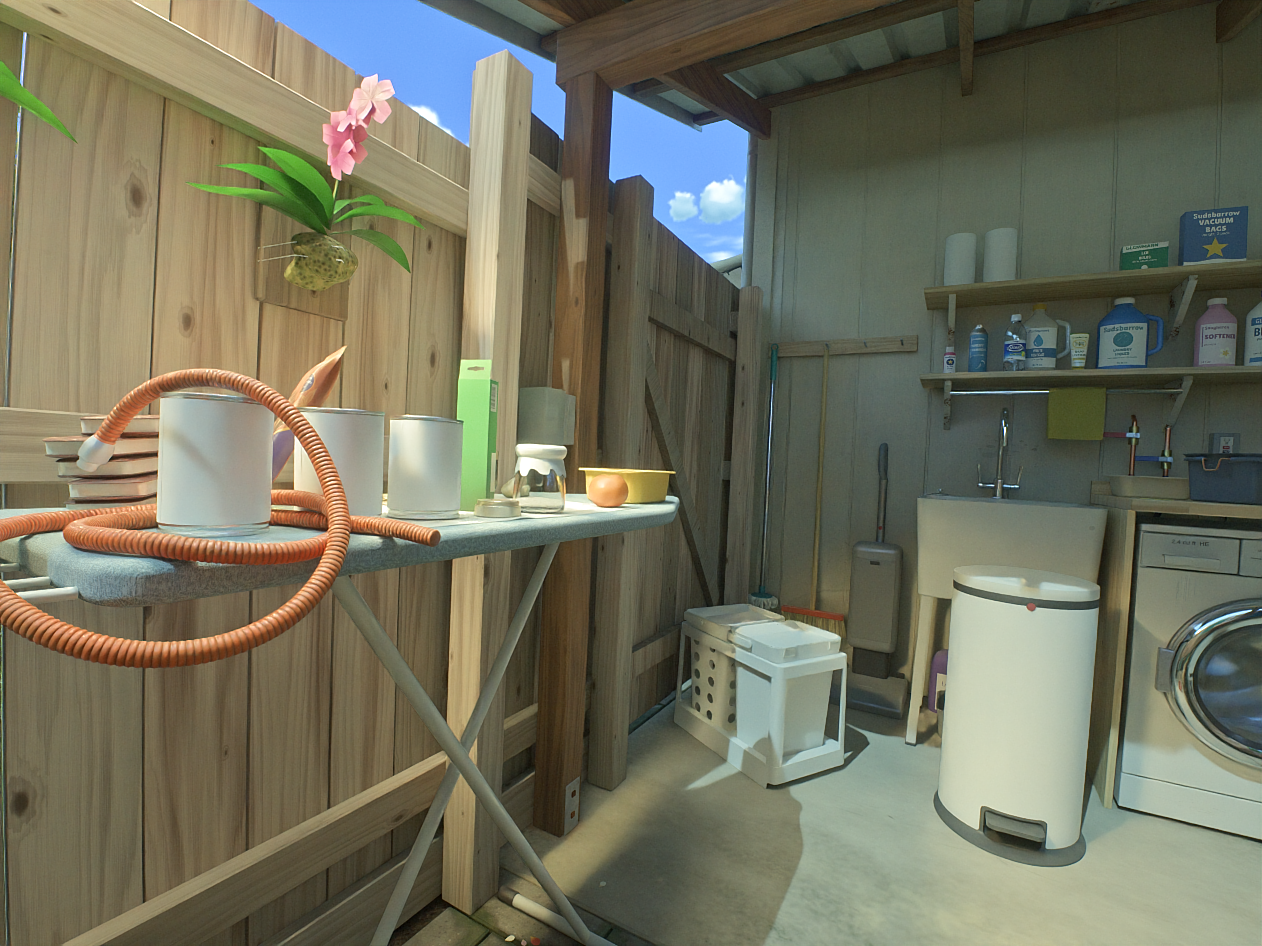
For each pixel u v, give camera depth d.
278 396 0.457
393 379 1.103
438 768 1.200
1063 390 2.081
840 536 2.676
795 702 1.786
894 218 2.565
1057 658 1.430
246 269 0.864
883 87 2.586
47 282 0.669
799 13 1.190
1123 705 1.681
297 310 0.931
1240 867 1.402
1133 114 2.140
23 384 0.656
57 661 0.695
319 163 0.927
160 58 0.720
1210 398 2.033
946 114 2.460
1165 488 1.825
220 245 0.830
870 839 1.491
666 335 2.094
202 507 0.442
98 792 0.735
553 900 1.014
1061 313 2.258
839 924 1.199
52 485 0.684
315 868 0.967
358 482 0.547
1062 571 1.796
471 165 1.182
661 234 2.021
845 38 2.043
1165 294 2.096
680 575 2.311
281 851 0.914
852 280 2.654
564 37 1.448
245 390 0.454
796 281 2.782
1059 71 2.256
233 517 0.455
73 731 0.710
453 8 1.562
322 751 1.011
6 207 0.634
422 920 1.182
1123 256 2.038
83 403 0.706
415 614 1.177
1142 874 1.375
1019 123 2.326
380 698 1.113
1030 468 2.309
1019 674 1.458
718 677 1.977
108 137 0.709
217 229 0.826
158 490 0.448
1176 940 1.167
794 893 1.287
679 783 1.727
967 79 2.201
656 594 2.133
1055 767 1.435
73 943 0.704
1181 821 1.601
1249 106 1.972
